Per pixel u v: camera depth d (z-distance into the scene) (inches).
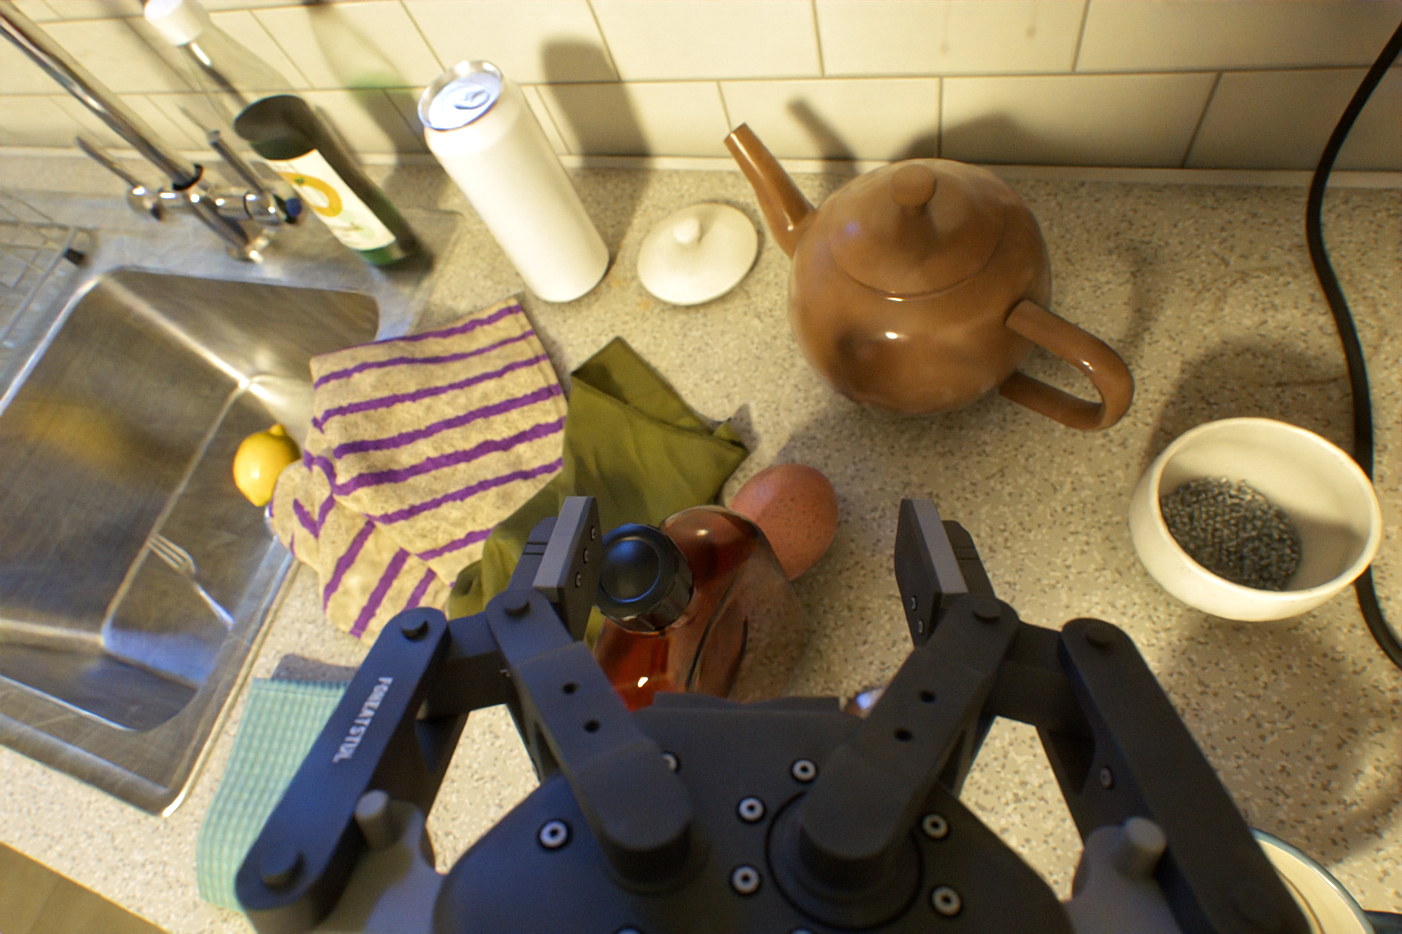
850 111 20.31
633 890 3.85
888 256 14.50
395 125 26.34
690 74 20.72
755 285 21.11
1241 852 3.90
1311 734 13.64
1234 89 16.75
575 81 22.14
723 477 18.31
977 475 17.25
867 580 16.94
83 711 21.25
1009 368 15.54
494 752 17.58
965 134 19.90
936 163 15.36
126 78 28.38
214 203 25.69
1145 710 4.71
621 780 4.07
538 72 22.23
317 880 3.94
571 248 20.81
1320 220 17.56
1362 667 13.85
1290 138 17.41
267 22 23.55
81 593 31.15
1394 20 14.69
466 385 20.96
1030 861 13.98
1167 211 18.70
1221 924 3.59
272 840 4.15
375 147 27.82
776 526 15.64
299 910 3.90
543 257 20.63
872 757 4.23
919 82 18.89
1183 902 3.81
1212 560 14.81
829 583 17.14
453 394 20.77
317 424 21.27
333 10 22.31
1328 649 14.10
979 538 16.66
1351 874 12.73
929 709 4.53
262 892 3.89
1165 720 4.64
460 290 24.12
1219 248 17.93
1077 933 3.86
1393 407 15.51
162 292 30.65
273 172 29.66
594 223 23.76
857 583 16.97
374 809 4.29
